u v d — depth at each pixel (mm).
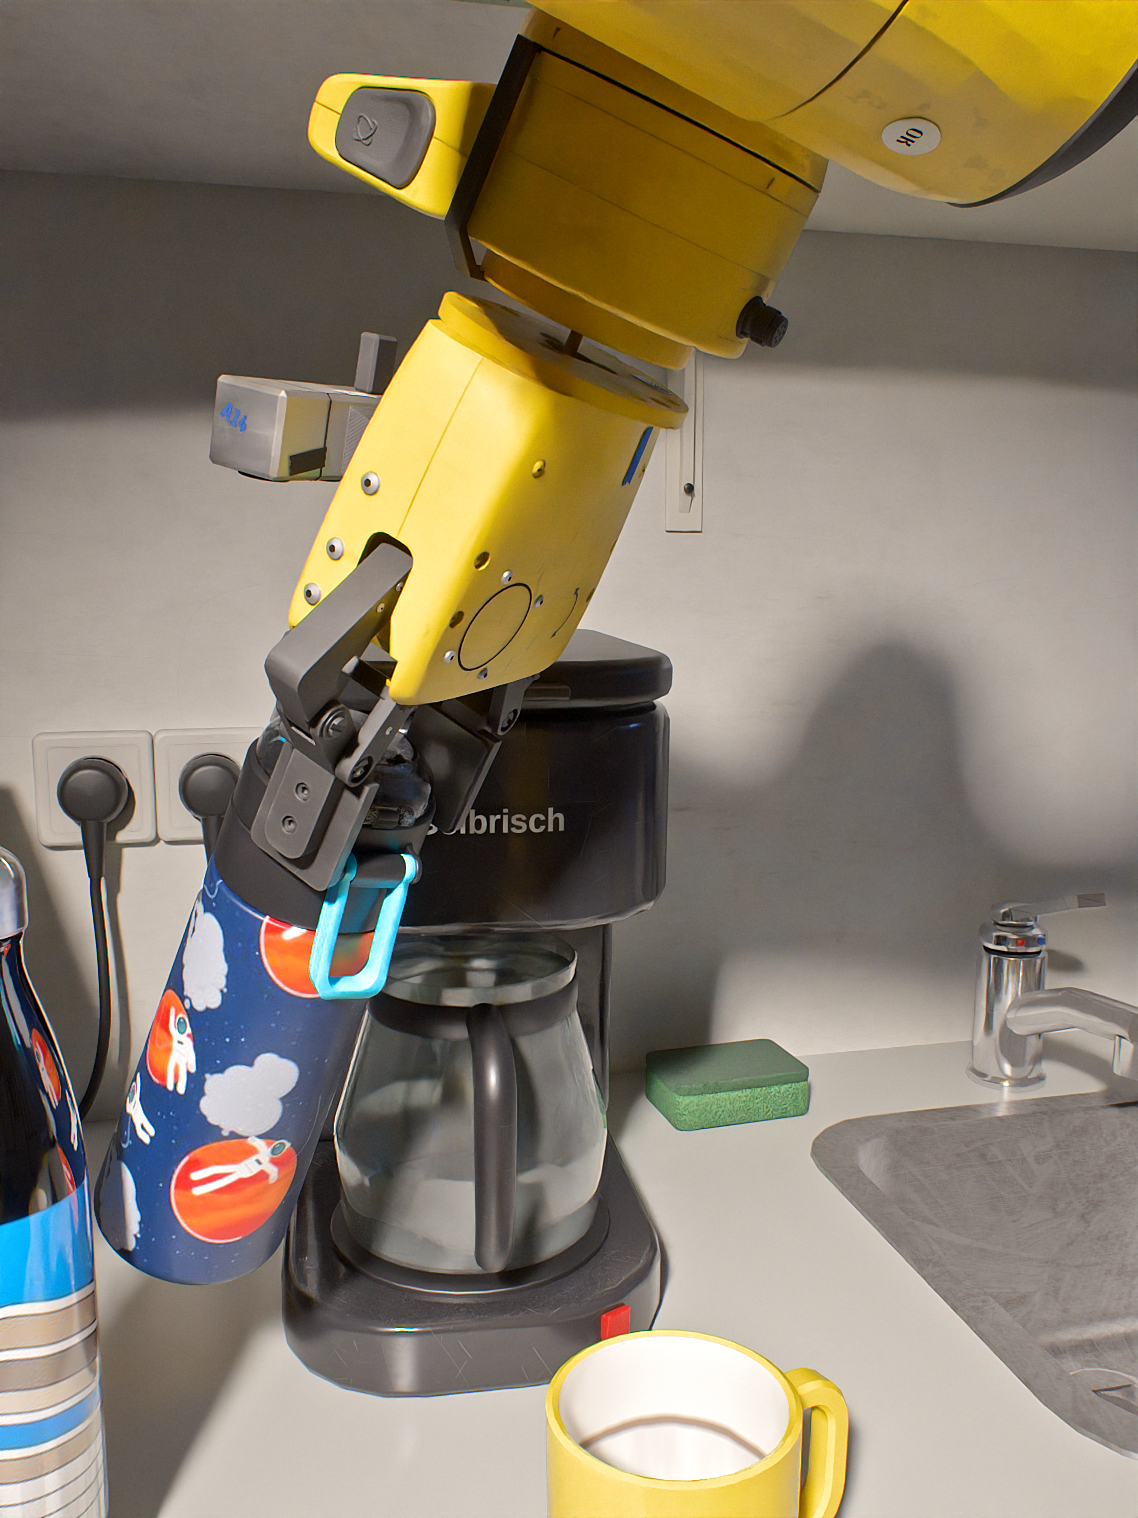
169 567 820
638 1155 804
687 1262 679
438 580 346
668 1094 848
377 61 606
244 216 802
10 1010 410
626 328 338
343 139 351
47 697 813
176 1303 640
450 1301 574
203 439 814
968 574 950
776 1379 422
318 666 339
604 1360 440
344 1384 565
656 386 383
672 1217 726
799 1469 400
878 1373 584
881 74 234
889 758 956
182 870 847
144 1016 854
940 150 250
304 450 376
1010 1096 896
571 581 400
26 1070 410
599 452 362
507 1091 527
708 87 250
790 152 317
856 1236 705
